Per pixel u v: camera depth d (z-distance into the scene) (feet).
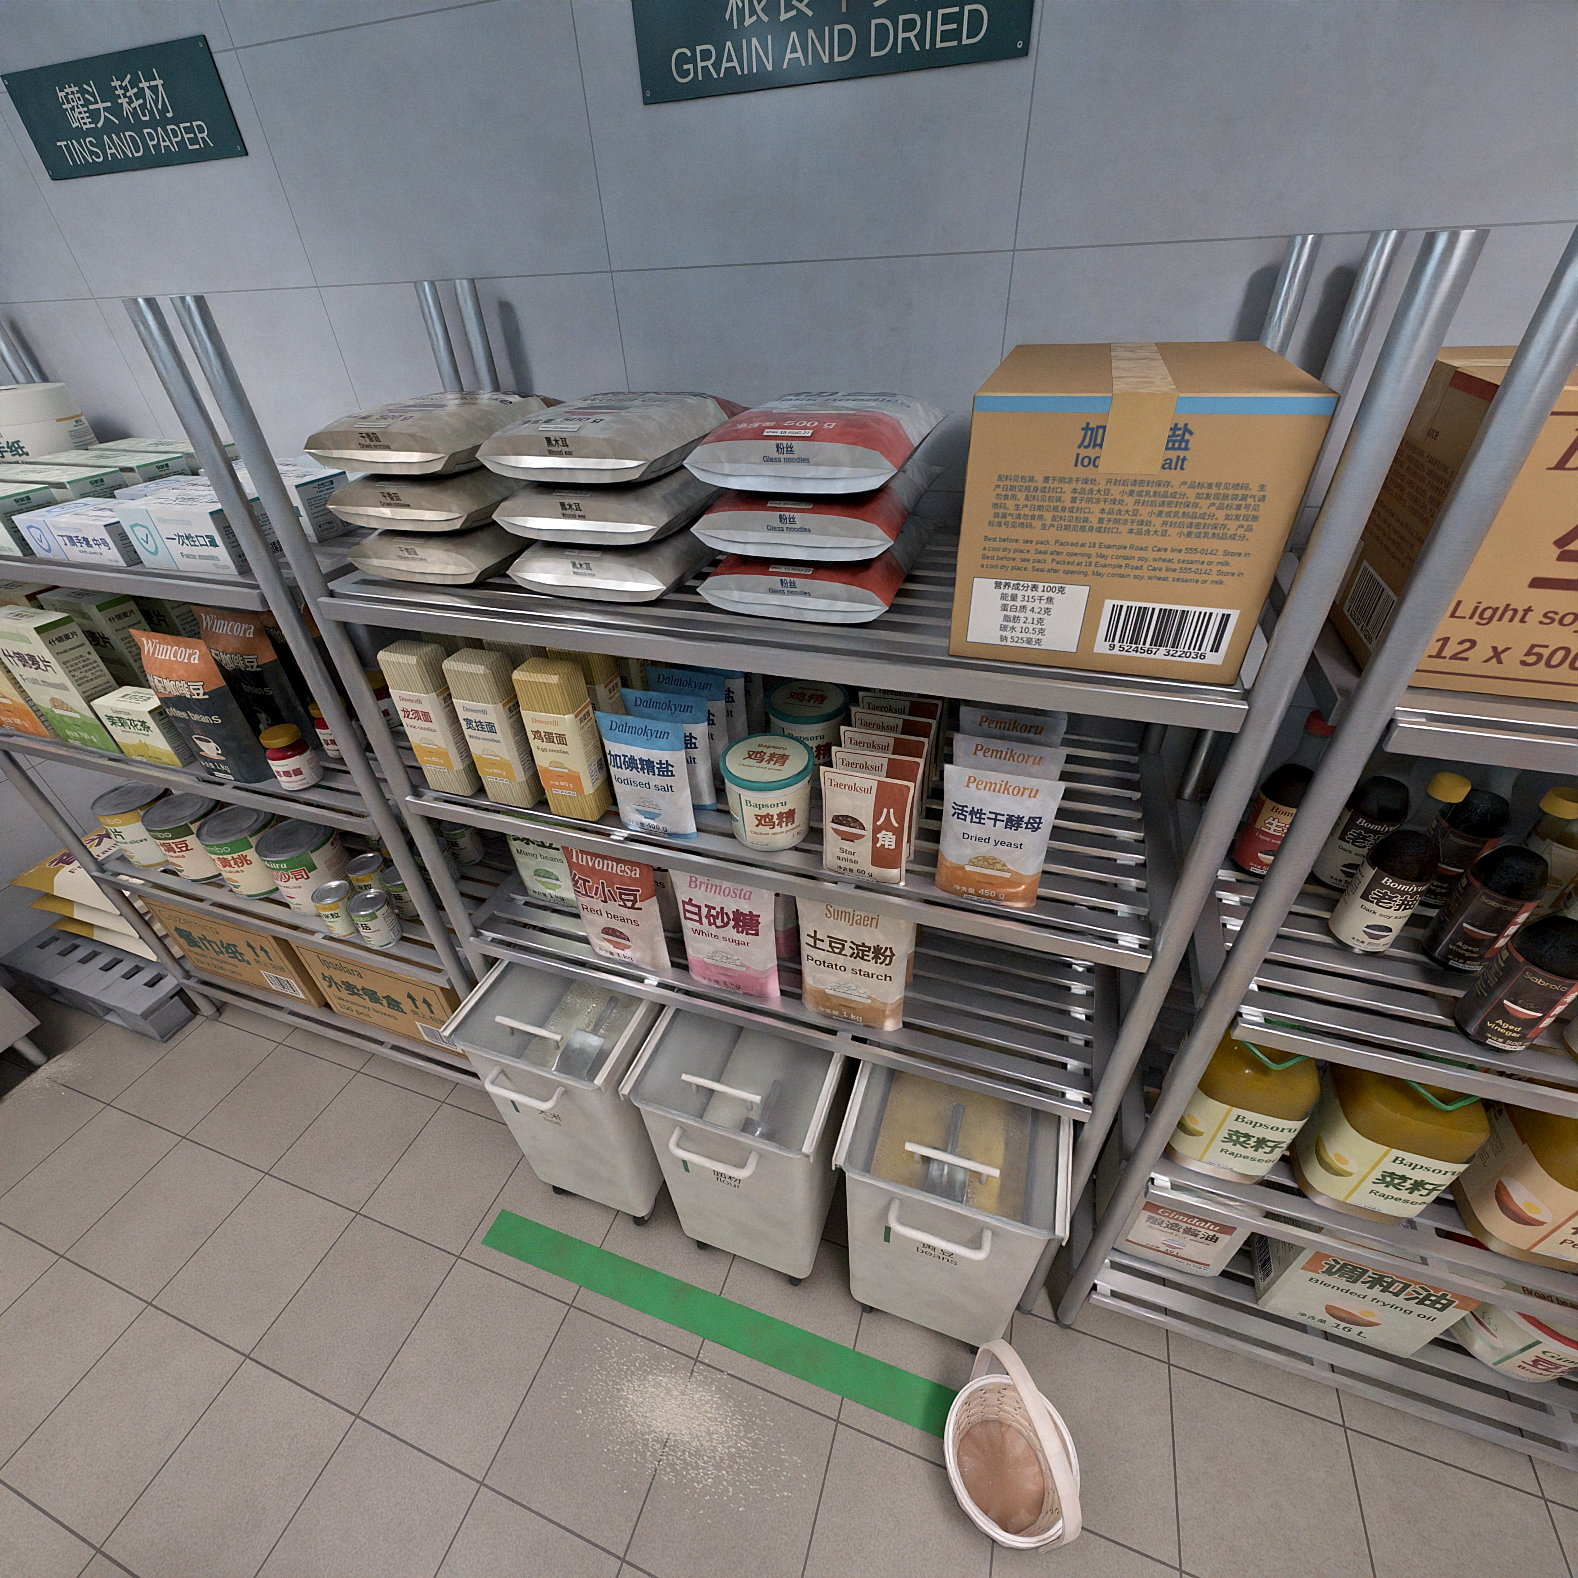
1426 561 1.839
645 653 2.791
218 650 4.484
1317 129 2.606
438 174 3.668
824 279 3.373
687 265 3.529
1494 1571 3.947
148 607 5.077
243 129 3.862
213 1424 4.697
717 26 2.979
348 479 4.005
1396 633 1.942
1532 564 1.934
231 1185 5.944
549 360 4.025
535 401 3.320
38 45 3.970
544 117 3.375
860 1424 4.557
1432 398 2.131
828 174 3.146
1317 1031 4.367
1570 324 1.507
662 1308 5.109
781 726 3.683
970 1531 4.156
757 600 2.746
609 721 3.275
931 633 2.657
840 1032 3.942
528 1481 4.410
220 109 3.828
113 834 5.861
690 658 2.733
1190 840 3.747
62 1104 6.608
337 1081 6.676
